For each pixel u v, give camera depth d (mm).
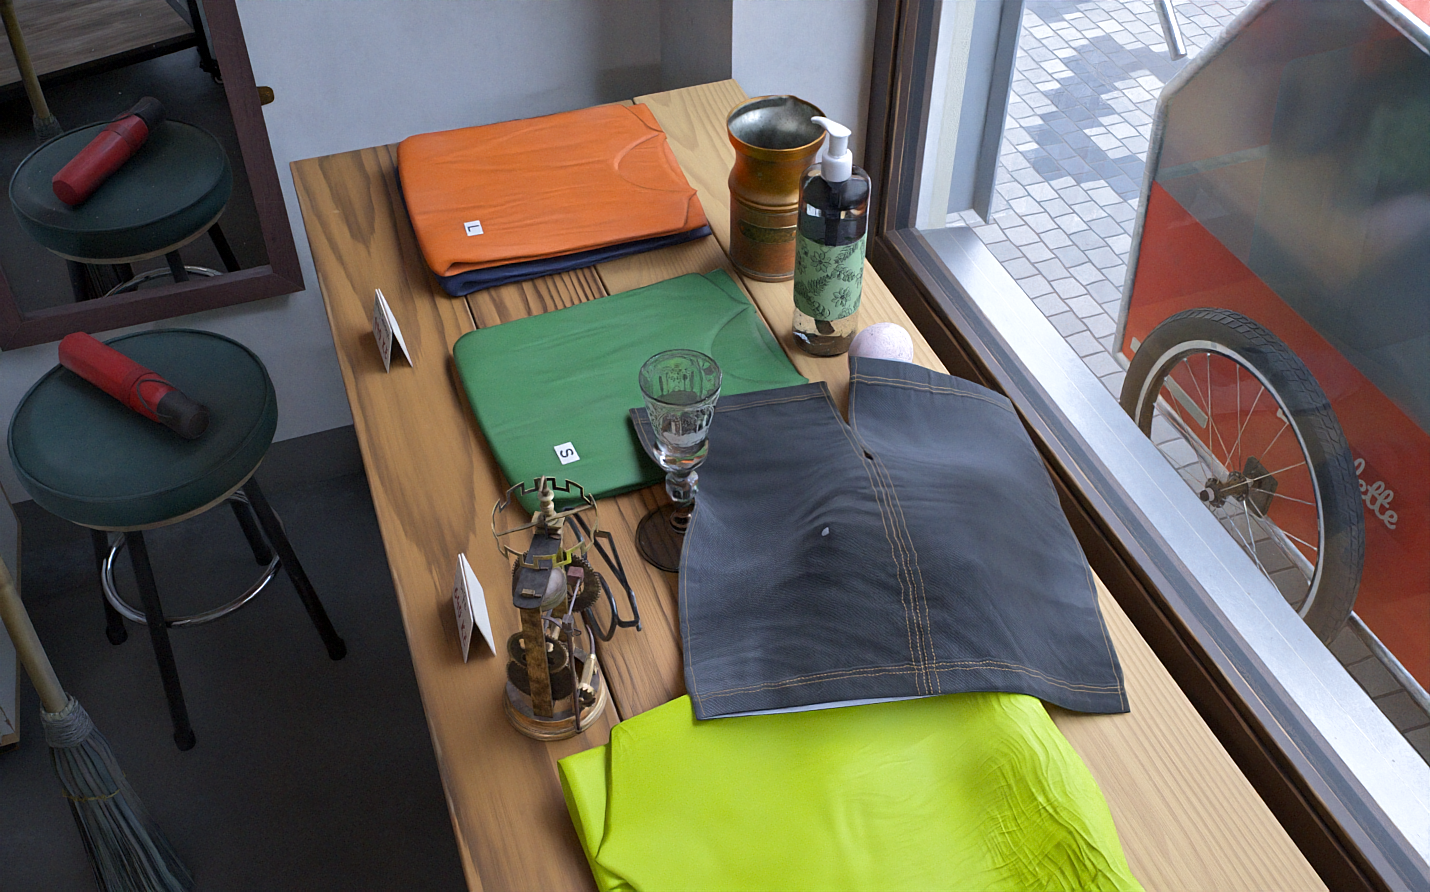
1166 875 934
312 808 1852
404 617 1090
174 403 1655
